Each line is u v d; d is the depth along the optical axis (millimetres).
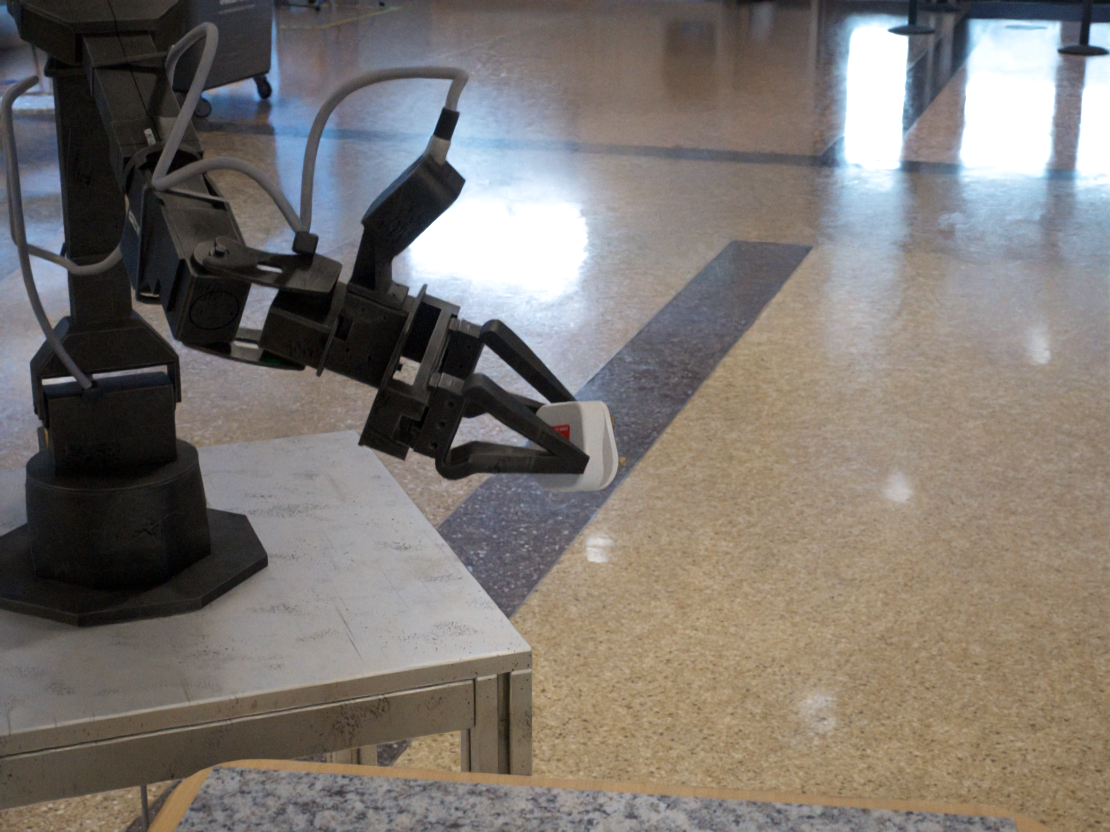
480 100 9596
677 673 3143
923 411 4538
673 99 9630
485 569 3580
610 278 5859
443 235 6468
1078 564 3604
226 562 1302
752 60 11200
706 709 3015
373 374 925
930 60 11198
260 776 1070
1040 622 3343
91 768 1106
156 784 2781
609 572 3566
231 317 928
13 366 4914
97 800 2735
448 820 1022
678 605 3415
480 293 5673
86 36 1065
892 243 6344
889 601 3433
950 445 4291
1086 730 2946
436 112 9201
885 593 3468
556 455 914
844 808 1035
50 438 1262
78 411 1259
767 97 9699
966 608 3402
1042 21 13379
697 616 3368
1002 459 4197
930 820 1022
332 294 941
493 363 4940
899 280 5833
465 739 1222
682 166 7760
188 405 4585
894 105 9425
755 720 2979
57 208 6920
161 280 934
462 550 3673
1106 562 3613
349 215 6796
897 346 5100
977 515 3858
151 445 1288
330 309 930
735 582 3519
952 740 2914
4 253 6199
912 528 3787
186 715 1115
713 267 6003
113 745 1106
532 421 898
